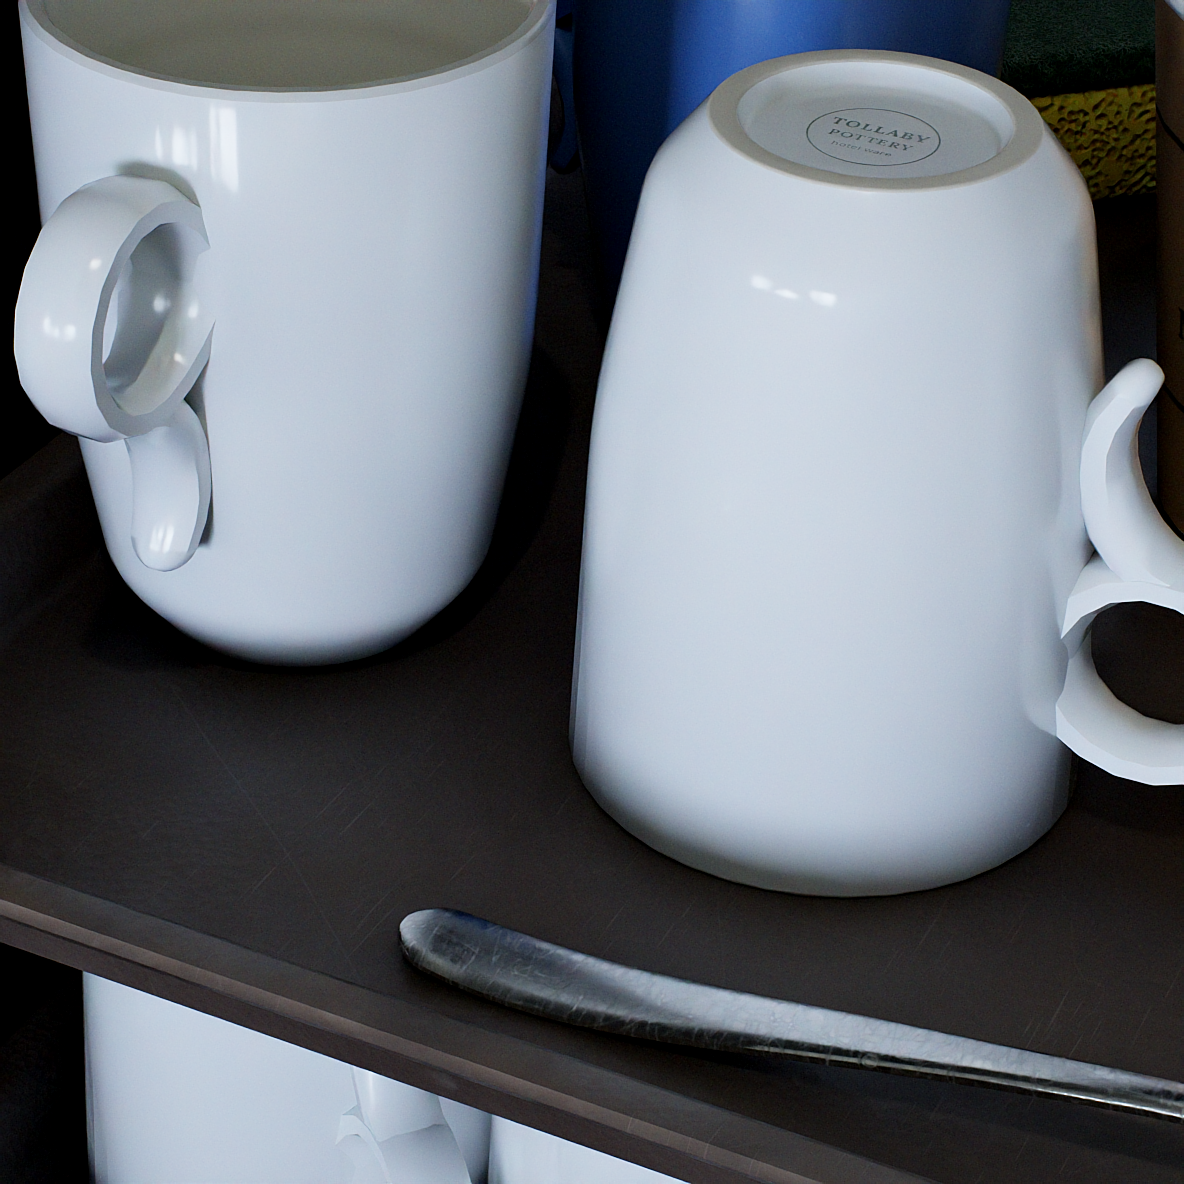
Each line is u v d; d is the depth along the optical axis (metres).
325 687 0.481
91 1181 0.536
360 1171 0.505
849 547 0.415
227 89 0.420
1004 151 0.413
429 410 0.454
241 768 0.464
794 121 0.425
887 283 0.402
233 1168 0.505
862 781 0.433
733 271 0.407
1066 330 0.416
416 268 0.440
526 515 0.522
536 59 0.442
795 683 0.426
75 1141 0.549
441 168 0.433
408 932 0.429
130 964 0.425
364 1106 0.489
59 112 0.436
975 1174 0.399
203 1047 0.494
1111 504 0.427
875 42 0.502
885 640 0.422
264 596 0.468
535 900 0.441
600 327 0.575
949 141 0.422
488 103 0.434
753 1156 0.382
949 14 0.506
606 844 0.452
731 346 0.410
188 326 0.439
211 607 0.472
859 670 0.424
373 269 0.436
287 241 0.431
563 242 0.601
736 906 0.441
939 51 0.509
